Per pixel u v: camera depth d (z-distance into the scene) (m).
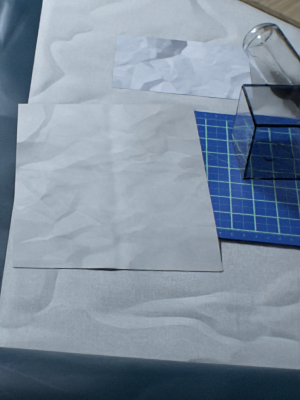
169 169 1.086
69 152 1.109
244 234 1.012
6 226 1.020
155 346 0.900
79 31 1.304
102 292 0.949
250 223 1.025
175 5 1.363
